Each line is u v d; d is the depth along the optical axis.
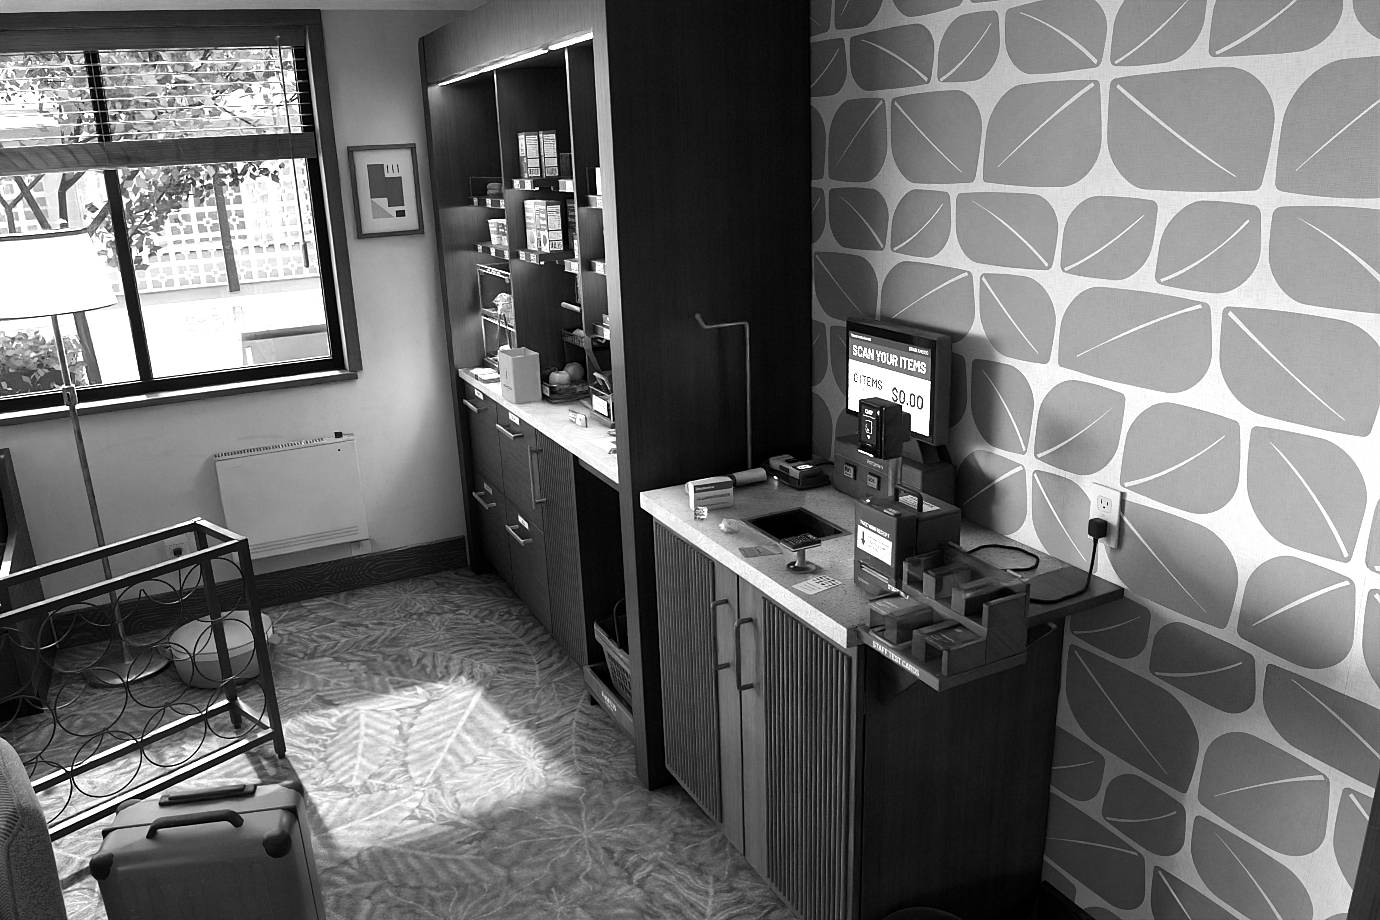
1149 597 1.887
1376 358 1.438
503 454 3.851
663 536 2.556
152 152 3.653
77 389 3.811
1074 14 1.815
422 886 2.547
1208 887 1.859
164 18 3.532
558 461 3.266
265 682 3.035
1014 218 2.038
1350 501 1.508
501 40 3.004
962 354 2.246
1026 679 2.077
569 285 3.716
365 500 4.304
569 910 2.449
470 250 4.102
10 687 3.315
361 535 4.243
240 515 4.005
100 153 3.579
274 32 3.719
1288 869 1.698
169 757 3.142
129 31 3.511
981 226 2.126
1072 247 1.917
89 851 2.700
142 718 3.374
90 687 3.589
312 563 4.269
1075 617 2.066
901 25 2.239
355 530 4.225
